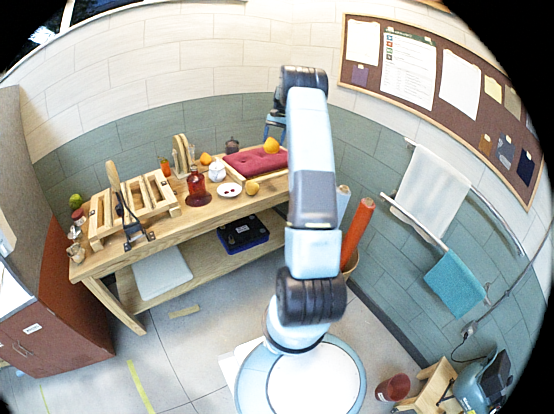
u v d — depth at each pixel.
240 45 0.909
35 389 0.566
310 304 0.381
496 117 0.233
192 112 1.100
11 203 0.401
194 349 1.237
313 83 0.372
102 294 0.849
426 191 0.716
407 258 1.040
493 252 0.484
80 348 0.800
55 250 0.815
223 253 1.534
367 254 1.329
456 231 0.696
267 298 1.532
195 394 1.020
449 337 0.797
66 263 0.920
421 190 0.736
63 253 0.915
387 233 1.126
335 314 0.389
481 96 0.256
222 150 1.402
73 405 0.690
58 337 0.652
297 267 0.389
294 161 0.390
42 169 0.695
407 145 0.721
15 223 0.431
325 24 0.720
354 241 1.067
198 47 0.809
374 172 1.053
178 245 1.572
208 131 1.247
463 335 0.655
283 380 0.522
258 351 0.685
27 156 0.540
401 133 0.794
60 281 0.770
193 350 1.231
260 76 1.138
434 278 0.737
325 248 0.383
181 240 0.959
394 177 0.949
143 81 0.800
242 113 1.282
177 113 1.053
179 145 1.000
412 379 0.980
